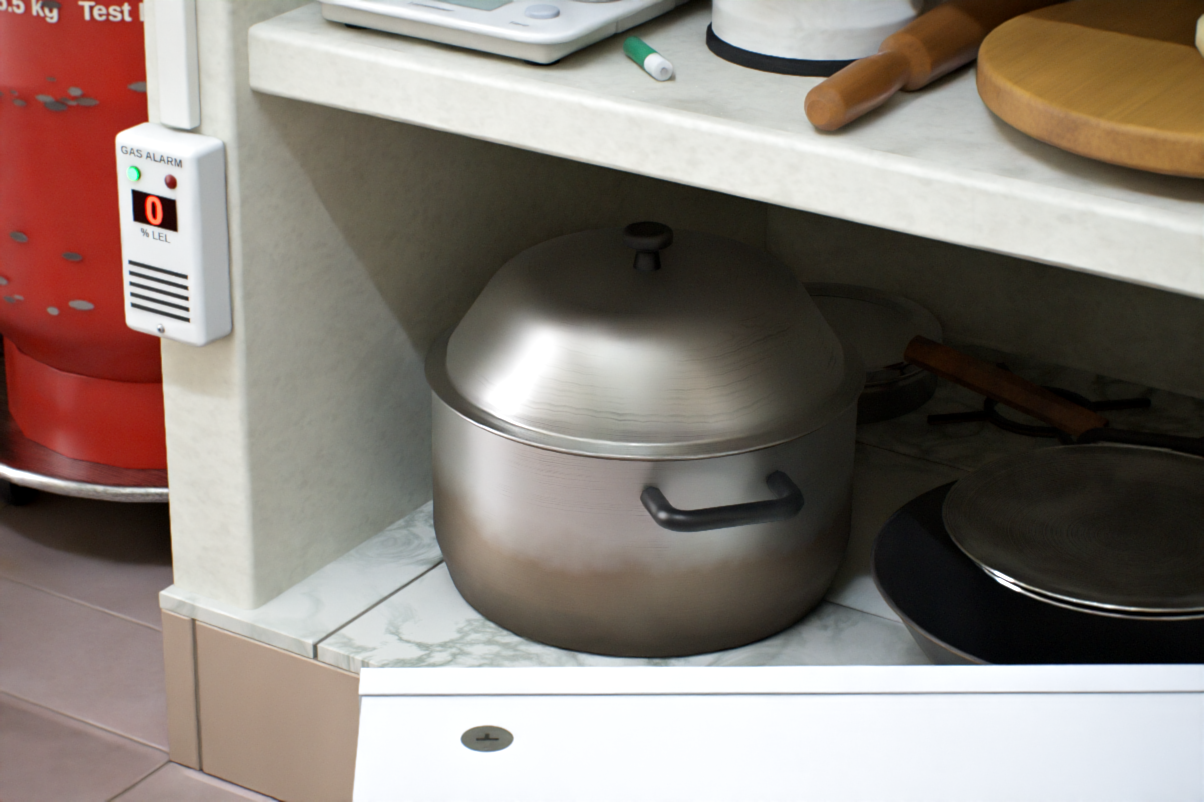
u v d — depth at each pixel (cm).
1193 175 123.7
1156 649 142.5
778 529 153.7
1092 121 125.1
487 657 155.4
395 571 164.4
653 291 154.7
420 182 164.2
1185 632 142.4
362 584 162.9
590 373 150.7
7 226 176.9
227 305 151.9
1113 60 132.7
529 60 141.4
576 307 152.8
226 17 146.3
